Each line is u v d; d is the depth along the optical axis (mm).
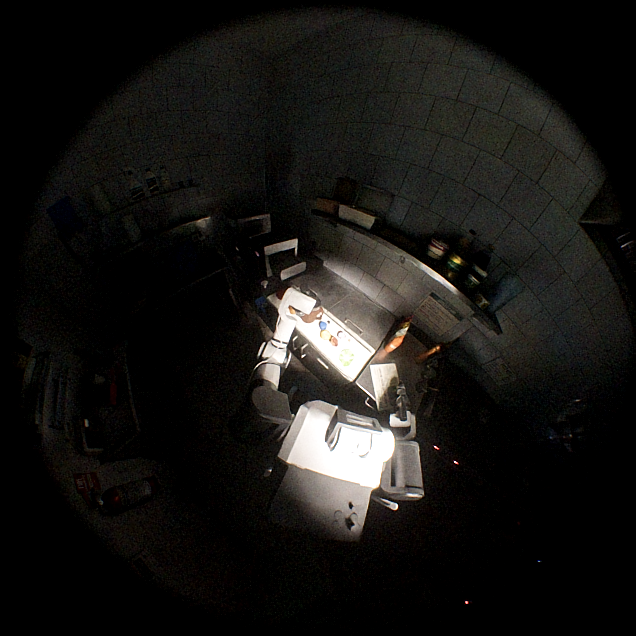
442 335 863
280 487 156
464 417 664
